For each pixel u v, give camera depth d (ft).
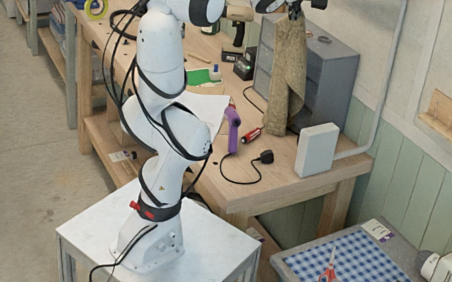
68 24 10.730
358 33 6.503
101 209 5.508
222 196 5.712
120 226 5.345
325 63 6.273
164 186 4.795
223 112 6.941
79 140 11.145
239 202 5.719
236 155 6.304
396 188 6.344
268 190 5.863
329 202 6.942
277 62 6.425
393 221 6.465
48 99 12.800
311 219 7.910
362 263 5.893
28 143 11.268
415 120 5.946
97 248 5.058
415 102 5.879
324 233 7.128
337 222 7.015
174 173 4.721
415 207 6.120
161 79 4.215
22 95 12.809
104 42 8.352
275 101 6.600
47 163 10.805
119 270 4.875
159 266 4.976
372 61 6.380
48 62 14.336
